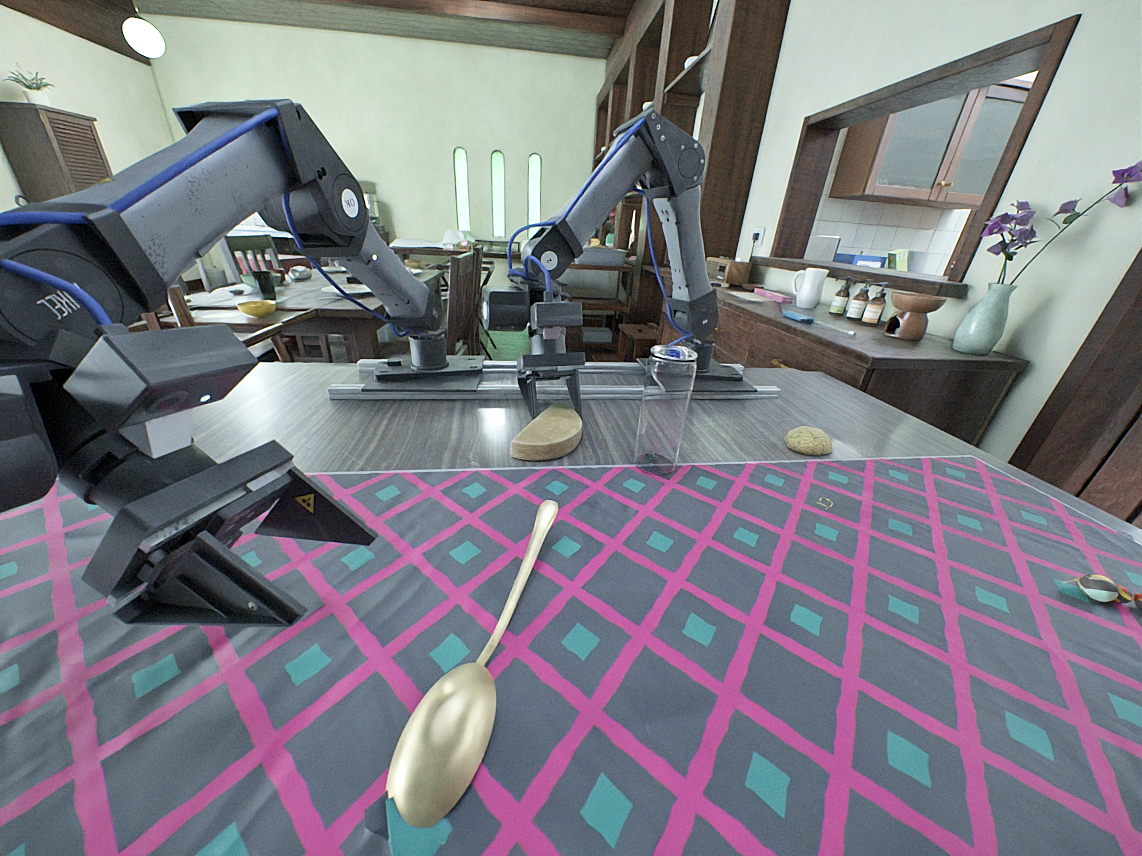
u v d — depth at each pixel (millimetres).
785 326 1163
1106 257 805
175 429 238
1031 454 925
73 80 3882
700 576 354
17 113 3248
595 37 4600
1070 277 862
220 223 286
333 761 217
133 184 242
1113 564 393
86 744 215
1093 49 816
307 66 4894
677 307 721
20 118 3264
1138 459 993
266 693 246
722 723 246
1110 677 284
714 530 410
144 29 3082
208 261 5678
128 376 189
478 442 549
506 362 814
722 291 1758
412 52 4948
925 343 1021
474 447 536
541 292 603
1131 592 340
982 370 915
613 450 550
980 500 486
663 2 2737
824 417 697
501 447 541
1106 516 470
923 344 1008
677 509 439
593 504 438
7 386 190
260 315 1315
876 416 715
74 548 339
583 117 5453
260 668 260
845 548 396
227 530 246
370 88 5061
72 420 219
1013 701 266
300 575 329
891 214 2613
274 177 325
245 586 217
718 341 1595
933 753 236
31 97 3340
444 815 198
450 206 5763
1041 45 901
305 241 429
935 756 234
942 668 286
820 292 1423
